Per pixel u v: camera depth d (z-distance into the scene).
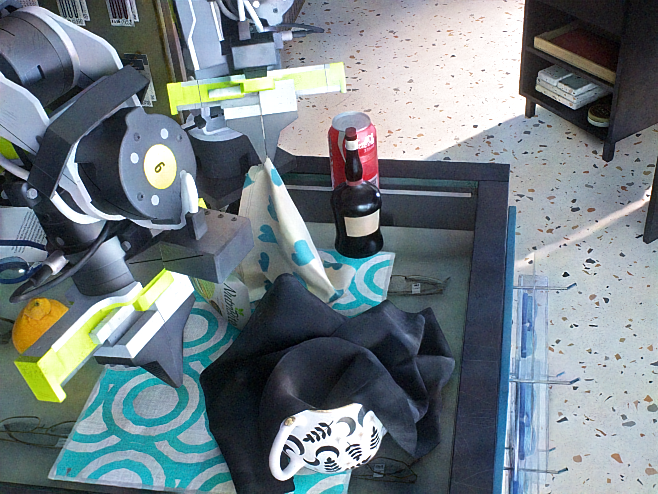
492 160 2.849
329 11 3.821
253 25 0.920
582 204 2.635
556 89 2.888
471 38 3.524
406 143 2.965
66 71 0.551
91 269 0.579
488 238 1.133
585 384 2.095
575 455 1.941
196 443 0.909
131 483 0.877
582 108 2.864
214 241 0.541
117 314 0.594
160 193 0.532
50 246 0.597
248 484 0.851
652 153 2.812
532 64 2.939
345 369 0.869
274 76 0.937
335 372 0.871
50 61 0.539
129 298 0.588
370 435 0.827
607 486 1.875
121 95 0.527
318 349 0.875
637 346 2.177
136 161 0.517
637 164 2.772
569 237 2.520
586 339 2.208
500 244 1.122
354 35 3.624
